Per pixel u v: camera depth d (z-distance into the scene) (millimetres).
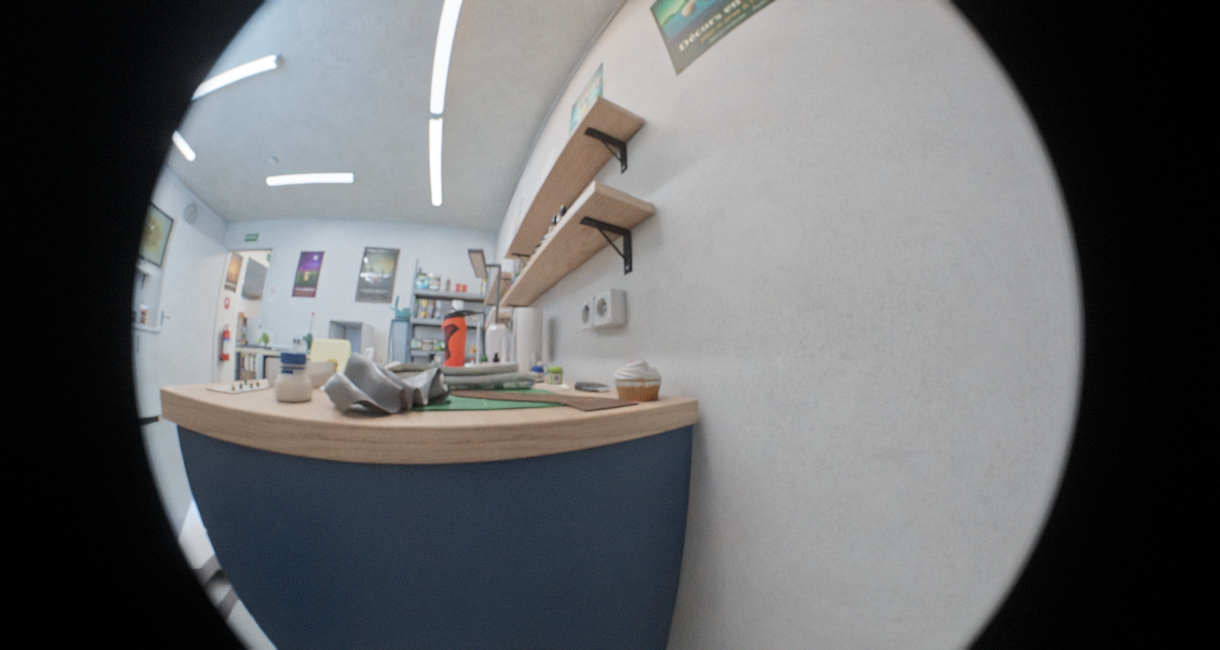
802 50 152
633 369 330
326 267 1837
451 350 664
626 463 274
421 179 1795
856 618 82
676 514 310
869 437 152
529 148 1705
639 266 478
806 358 221
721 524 280
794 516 199
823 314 206
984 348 59
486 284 2739
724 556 262
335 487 116
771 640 149
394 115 1016
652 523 286
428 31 536
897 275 136
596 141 525
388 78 714
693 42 314
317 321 1766
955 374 84
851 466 161
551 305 903
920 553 64
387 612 101
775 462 236
